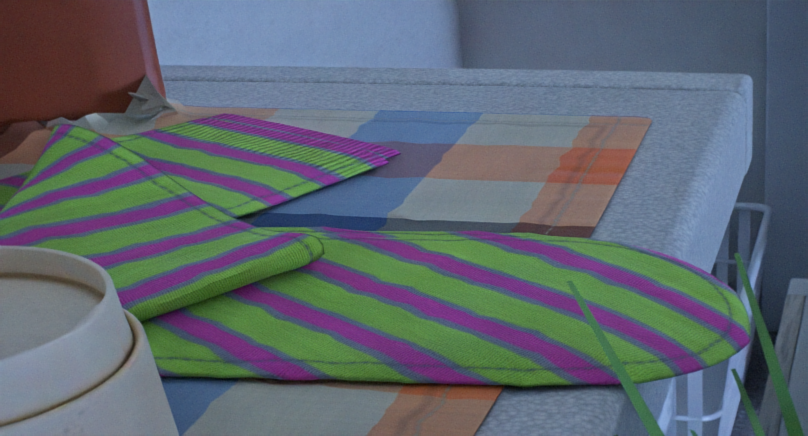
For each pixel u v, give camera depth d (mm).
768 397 451
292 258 323
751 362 2019
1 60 453
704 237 380
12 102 460
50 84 460
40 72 457
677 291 313
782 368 468
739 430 1844
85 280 211
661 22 1944
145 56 462
